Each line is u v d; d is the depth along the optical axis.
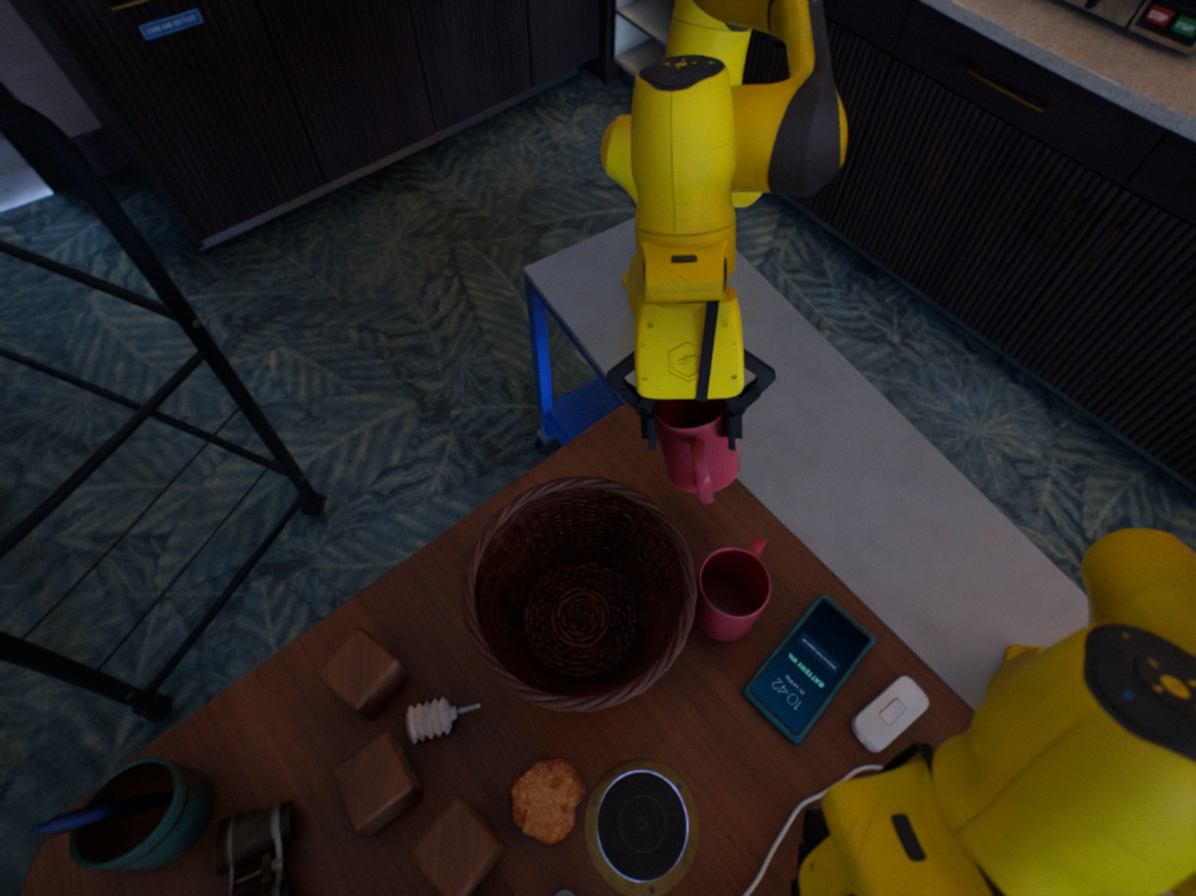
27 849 1.608
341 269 2.430
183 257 2.432
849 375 1.389
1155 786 0.374
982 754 0.429
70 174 1.055
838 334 2.356
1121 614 0.820
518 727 0.895
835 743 0.899
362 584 1.880
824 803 0.464
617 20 2.794
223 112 2.128
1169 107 1.552
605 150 1.182
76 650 1.789
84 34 1.824
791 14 0.755
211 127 2.136
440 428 2.124
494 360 2.257
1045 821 0.401
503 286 2.416
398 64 2.381
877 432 1.325
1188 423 1.922
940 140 2.010
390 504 1.995
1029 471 2.118
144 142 2.048
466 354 2.265
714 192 0.652
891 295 2.450
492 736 0.890
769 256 2.527
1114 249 1.820
